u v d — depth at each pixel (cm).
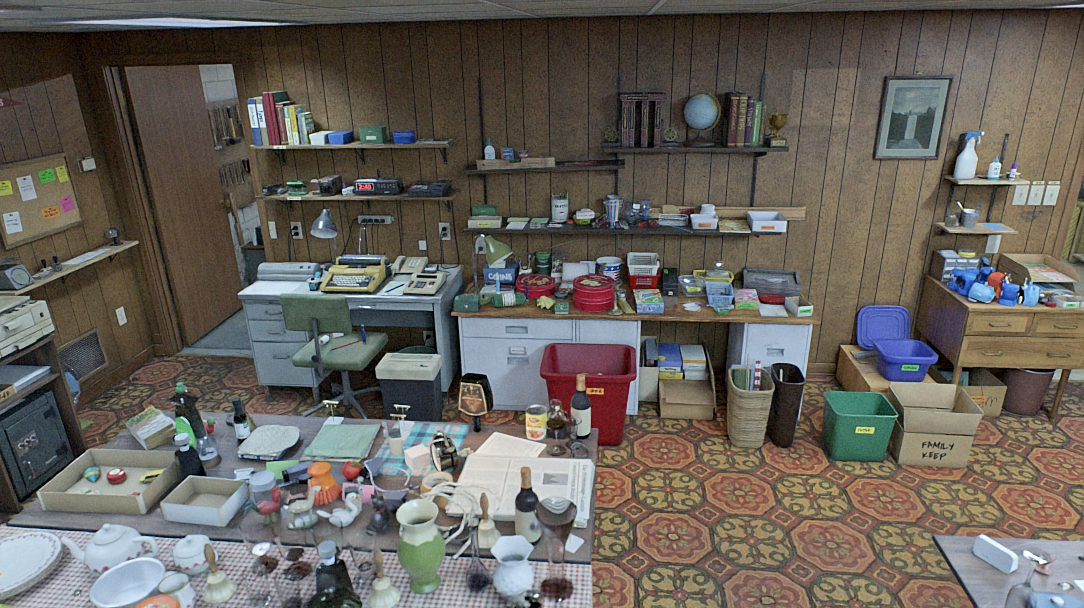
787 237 408.9
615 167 382.4
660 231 382.9
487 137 405.5
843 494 323.9
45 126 389.2
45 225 389.3
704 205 398.7
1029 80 362.6
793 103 380.1
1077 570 175.7
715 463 350.1
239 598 173.2
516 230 391.7
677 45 375.3
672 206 403.4
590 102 391.7
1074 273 368.9
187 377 454.1
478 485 210.7
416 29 386.7
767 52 371.7
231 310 554.7
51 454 344.0
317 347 358.2
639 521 309.1
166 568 183.6
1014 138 374.3
